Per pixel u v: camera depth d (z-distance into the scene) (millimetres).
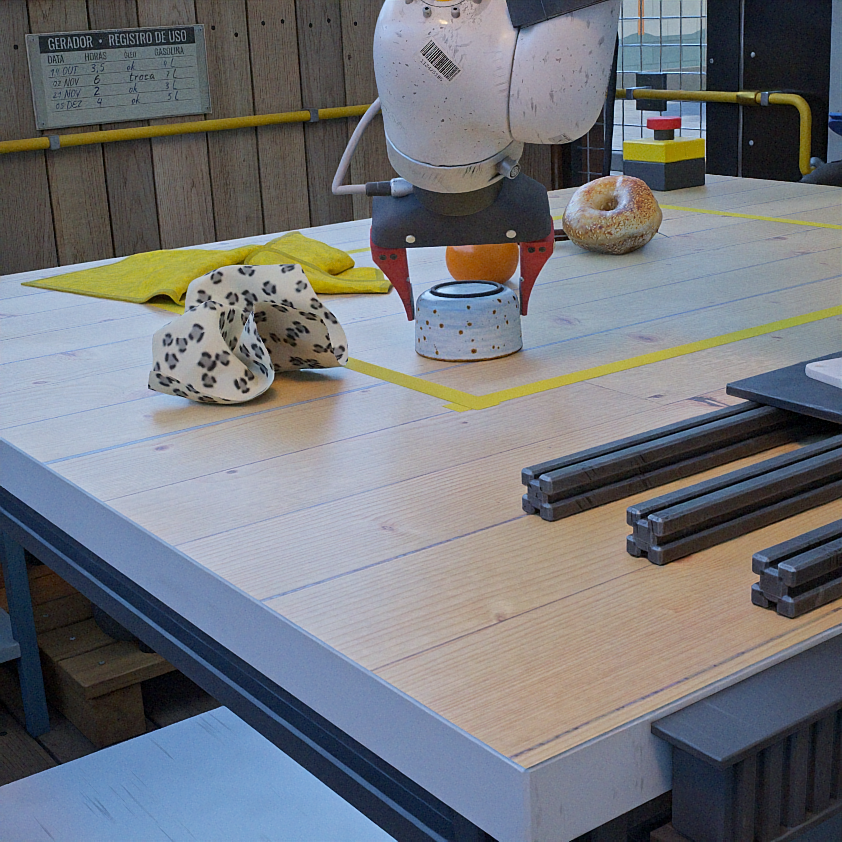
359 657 472
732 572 526
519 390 784
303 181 2437
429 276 1126
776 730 418
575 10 659
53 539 758
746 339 875
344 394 794
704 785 419
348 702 480
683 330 906
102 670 1783
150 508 625
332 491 636
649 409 737
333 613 508
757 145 2362
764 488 562
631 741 425
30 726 1821
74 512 673
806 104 2225
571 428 711
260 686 582
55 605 1990
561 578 528
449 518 596
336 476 656
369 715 469
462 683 451
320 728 545
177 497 638
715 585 515
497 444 692
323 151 2449
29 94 2108
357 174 2505
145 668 1793
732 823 420
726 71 2370
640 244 1176
